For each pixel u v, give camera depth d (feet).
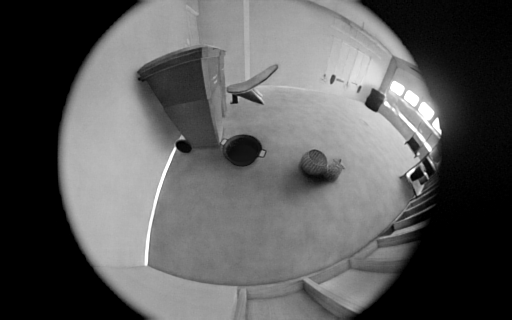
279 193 2.729
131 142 1.816
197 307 0.563
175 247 1.803
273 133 4.251
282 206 2.509
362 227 1.813
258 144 3.330
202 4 2.639
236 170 3.203
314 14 3.112
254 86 4.777
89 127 0.664
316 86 8.498
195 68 1.667
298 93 7.646
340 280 0.939
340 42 4.484
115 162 1.344
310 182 2.881
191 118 2.688
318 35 4.571
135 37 0.882
